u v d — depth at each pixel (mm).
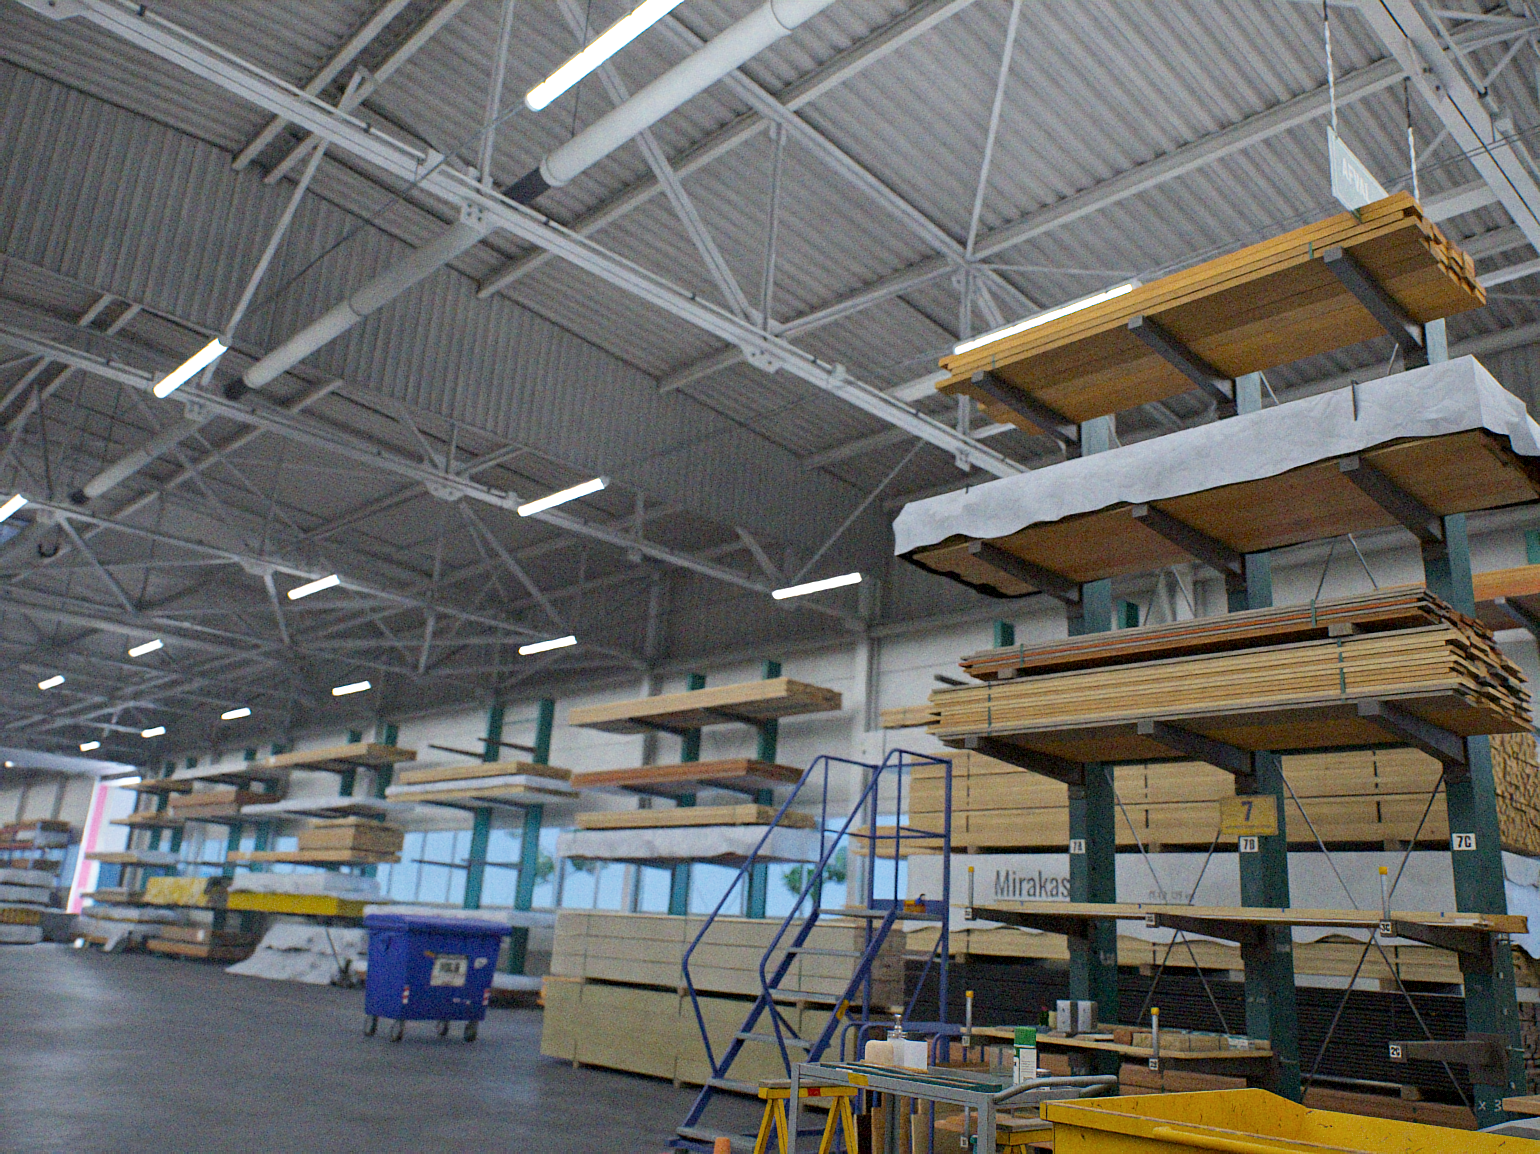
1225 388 6852
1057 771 6837
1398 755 7253
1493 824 5665
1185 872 7982
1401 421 5172
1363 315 6168
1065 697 6081
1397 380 5251
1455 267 5811
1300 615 5330
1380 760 7319
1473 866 5476
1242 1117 3369
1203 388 6809
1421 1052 4714
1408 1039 6886
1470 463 5307
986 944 8957
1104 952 6827
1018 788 9127
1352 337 6384
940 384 7247
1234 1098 3356
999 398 7167
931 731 6648
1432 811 7049
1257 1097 3445
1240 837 6263
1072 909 5858
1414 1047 4675
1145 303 6326
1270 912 5188
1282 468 5535
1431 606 4999
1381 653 5047
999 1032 5976
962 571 7249
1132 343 6595
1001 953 8846
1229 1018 7608
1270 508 5964
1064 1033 5801
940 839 9525
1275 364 6718
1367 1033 7034
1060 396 7264
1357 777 7394
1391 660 5006
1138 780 8436
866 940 8171
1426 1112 6690
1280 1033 5994
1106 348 6666
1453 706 5024
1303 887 7420
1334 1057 7132
